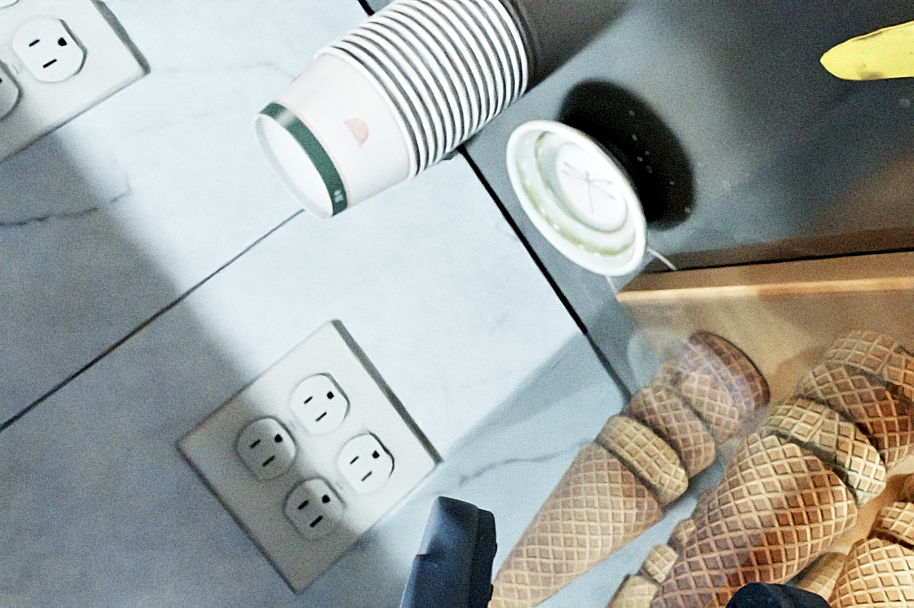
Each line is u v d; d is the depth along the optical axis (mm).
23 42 446
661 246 448
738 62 332
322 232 511
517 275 562
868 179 319
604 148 409
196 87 487
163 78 480
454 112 418
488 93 433
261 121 420
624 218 441
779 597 143
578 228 478
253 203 496
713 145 371
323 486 494
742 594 156
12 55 446
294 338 500
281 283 500
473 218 552
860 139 311
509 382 555
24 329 444
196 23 490
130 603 456
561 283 561
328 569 500
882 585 333
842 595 341
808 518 301
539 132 440
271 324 496
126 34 474
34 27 448
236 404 479
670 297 434
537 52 426
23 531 438
